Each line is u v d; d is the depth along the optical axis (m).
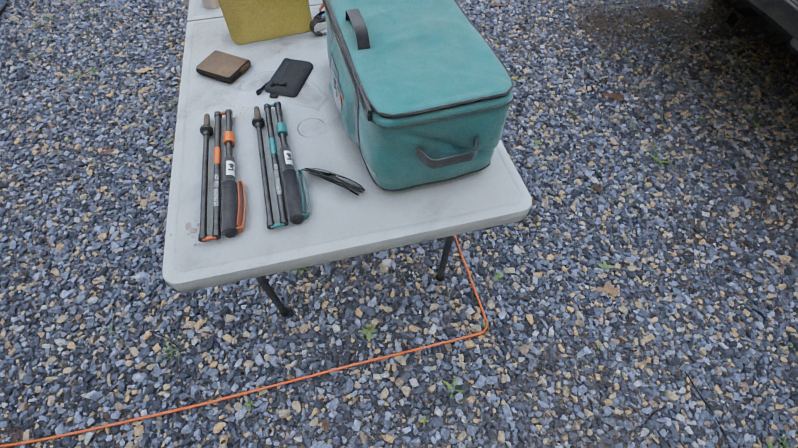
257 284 1.493
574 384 1.309
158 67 2.247
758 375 1.325
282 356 1.349
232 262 0.728
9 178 1.772
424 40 0.750
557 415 1.256
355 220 0.783
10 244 1.571
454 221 0.784
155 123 1.981
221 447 1.198
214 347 1.365
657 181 1.810
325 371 1.313
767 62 2.349
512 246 1.611
